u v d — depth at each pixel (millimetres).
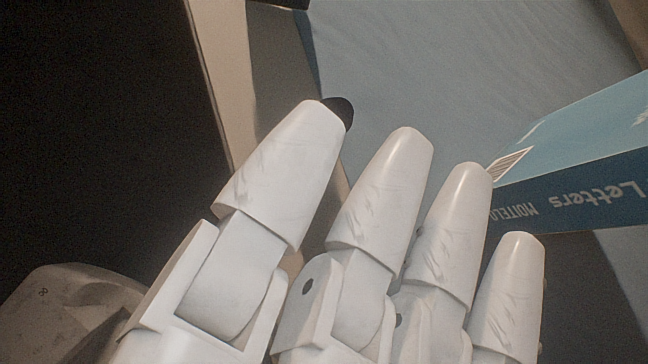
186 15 272
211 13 275
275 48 283
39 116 1043
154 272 1025
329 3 305
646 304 319
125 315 725
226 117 259
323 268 54
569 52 371
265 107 269
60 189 1013
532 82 347
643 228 340
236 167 252
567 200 196
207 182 1124
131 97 1125
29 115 1036
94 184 1038
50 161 1023
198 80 1196
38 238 971
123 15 1181
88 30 1139
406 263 70
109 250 1009
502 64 342
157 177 1089
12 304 619
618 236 329
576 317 296
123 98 1117
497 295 73
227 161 252
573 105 286
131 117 1110
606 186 174
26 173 1000
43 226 981
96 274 701
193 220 1087
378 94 297
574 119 250
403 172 63
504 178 238
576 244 314
